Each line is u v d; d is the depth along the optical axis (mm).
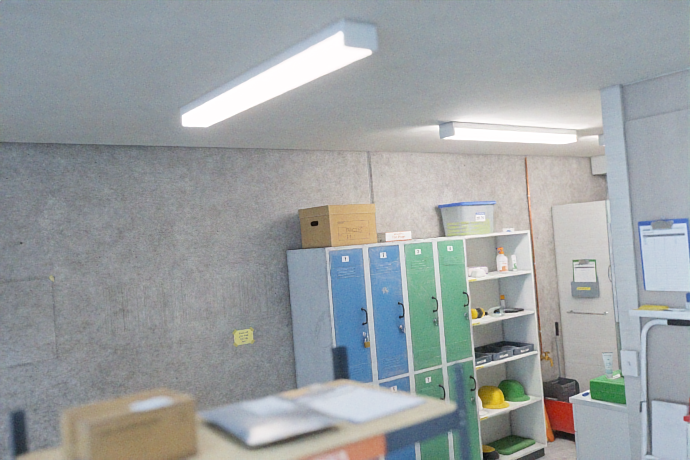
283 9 1711
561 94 3134
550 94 3113
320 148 4308
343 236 3996
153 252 3653
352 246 3933
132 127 3116
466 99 3074
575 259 5708
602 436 3302
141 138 3426
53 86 2283
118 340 3508
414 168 4893
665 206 2871
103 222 3498
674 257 2841
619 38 2238
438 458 4253
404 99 2964
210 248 3861
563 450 5195
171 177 3742
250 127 3357
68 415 1250
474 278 4729
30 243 3276
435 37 2061
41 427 3256
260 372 4012
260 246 4064
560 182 5984
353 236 4048
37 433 3244
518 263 5199
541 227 5776
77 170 3433
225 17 1737
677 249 2827
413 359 4168
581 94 3172
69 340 3360
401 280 4155
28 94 2363
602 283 5509
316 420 1406
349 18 1821
